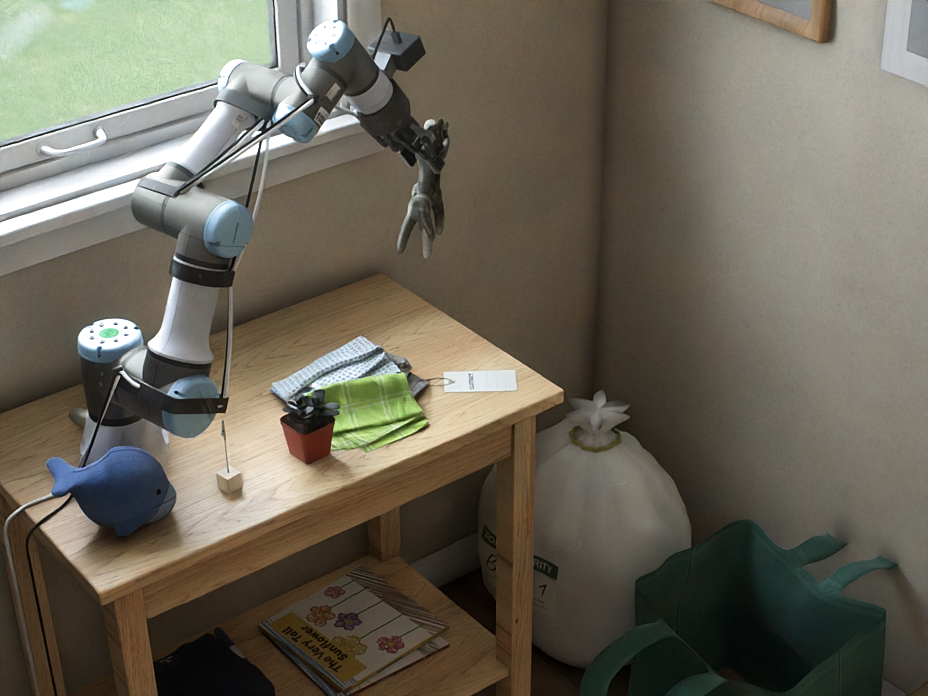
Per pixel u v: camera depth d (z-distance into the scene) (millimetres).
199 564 2291
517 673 2844
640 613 2835
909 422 2712
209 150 2278
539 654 3165
